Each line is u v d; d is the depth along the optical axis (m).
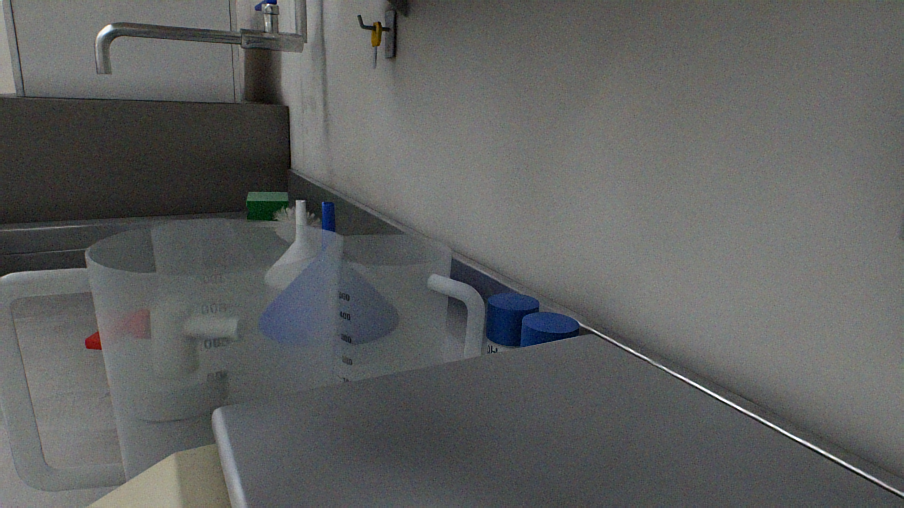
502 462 0.214
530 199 0.463
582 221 0.411
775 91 0.280
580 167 0.407
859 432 0.260
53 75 0.988
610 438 0.232
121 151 1.025
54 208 0.999
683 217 0.334
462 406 0.251
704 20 0.310
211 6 1.073
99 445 0.377
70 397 0.433
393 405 0.250
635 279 0.371
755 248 0.296
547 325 0.361
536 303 0.401
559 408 0.253
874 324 0.251
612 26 0.369
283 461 0.209
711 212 0.317
